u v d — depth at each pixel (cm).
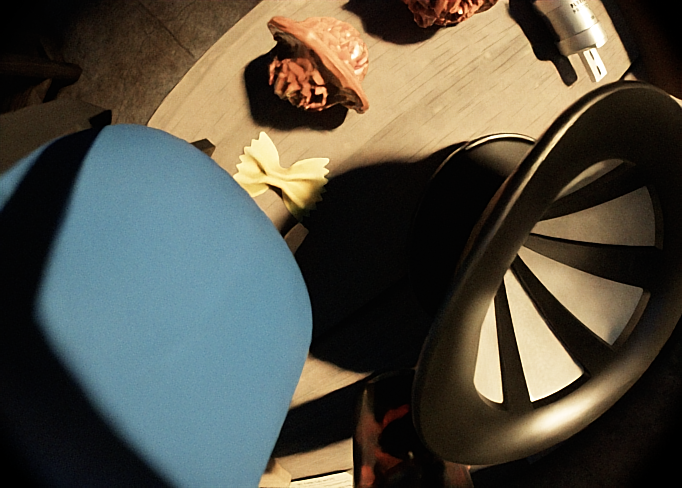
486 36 8.8
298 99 7.9
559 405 6.2
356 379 14.9
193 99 10.2
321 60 6.2
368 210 11.6
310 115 10.4
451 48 9.2
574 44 6.8
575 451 20.5
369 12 8.8
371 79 9.9
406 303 13.1
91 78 77.2
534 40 8.5
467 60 9.3
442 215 9.9
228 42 9.3
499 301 9.1
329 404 15.8
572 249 8.0
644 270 5.2
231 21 73.5
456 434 5.3
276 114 10.4
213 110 10.4
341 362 14.5
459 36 8.9
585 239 7.5
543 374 7.3
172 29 73.2
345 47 6.7
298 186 11.2
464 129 10.3
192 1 69.4
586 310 7.4
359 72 7.6
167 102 10.2
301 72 6.9
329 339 14.0
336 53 6.4
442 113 10.2
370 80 9.9
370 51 9.5
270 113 10.4
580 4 5.4
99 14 66.2
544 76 9.1
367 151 10.9
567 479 18.1
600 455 16.9
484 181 9.4
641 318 5.2
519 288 9.8
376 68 9.7
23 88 58.9
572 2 5.5
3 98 57.3
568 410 6.0
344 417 16.3
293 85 7.3
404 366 14.5
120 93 80.9
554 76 9.0
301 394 15.5
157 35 73.5
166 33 73.6
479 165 9.2
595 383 5.9
